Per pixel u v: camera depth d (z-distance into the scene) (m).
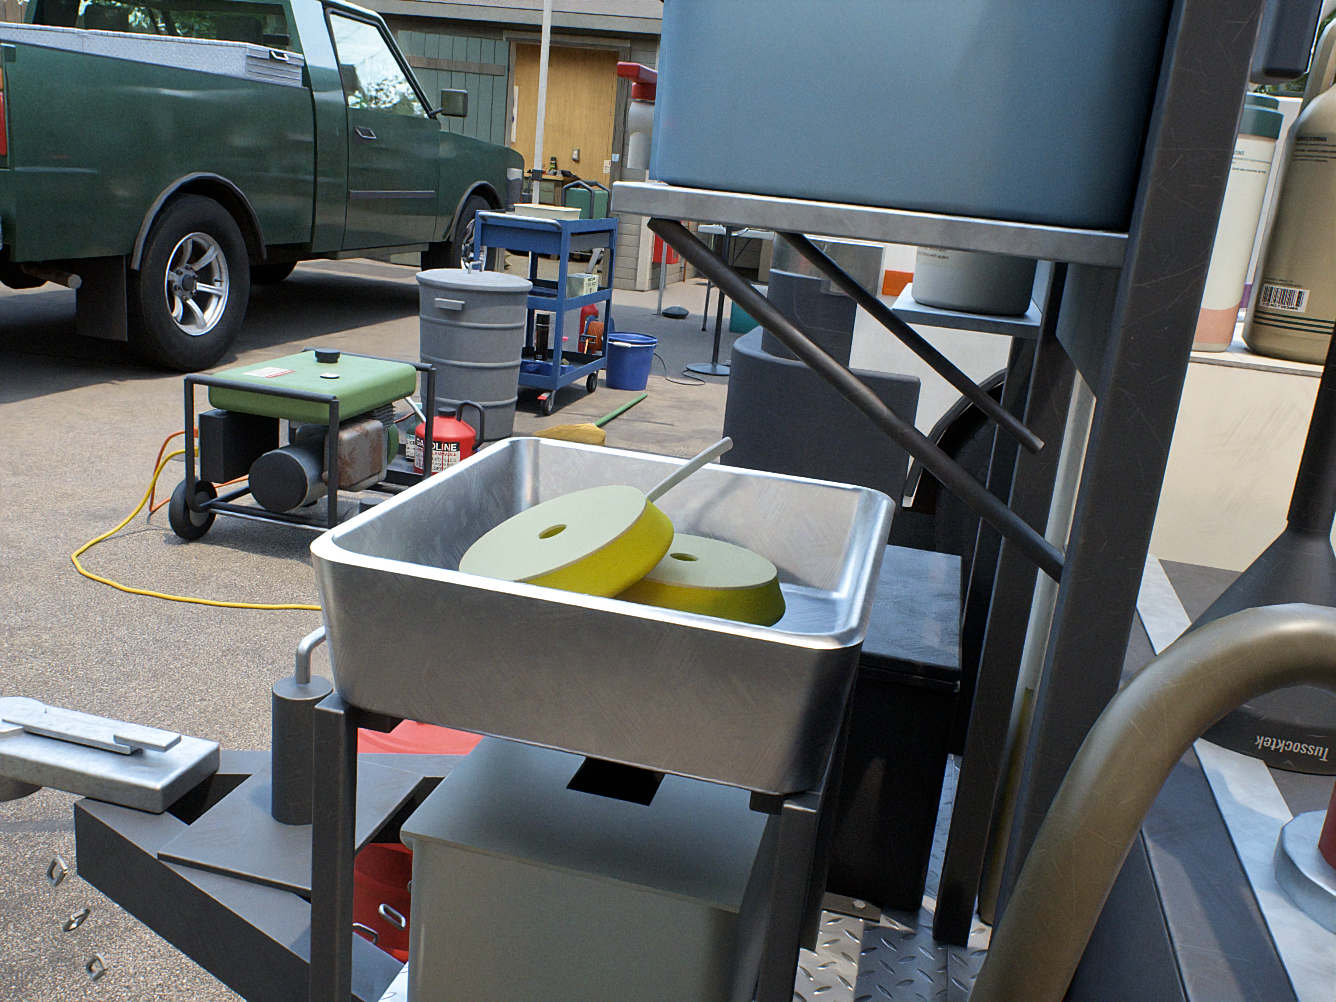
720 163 0.572
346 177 6.426
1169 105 0.466
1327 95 0.893
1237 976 0.392
